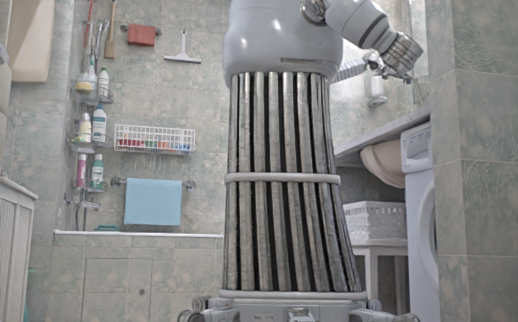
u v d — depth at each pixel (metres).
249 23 1.465
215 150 3.183
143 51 3.176
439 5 1.169
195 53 3.262
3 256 1.425
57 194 2.282
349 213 2.490
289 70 1.463
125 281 2.274
